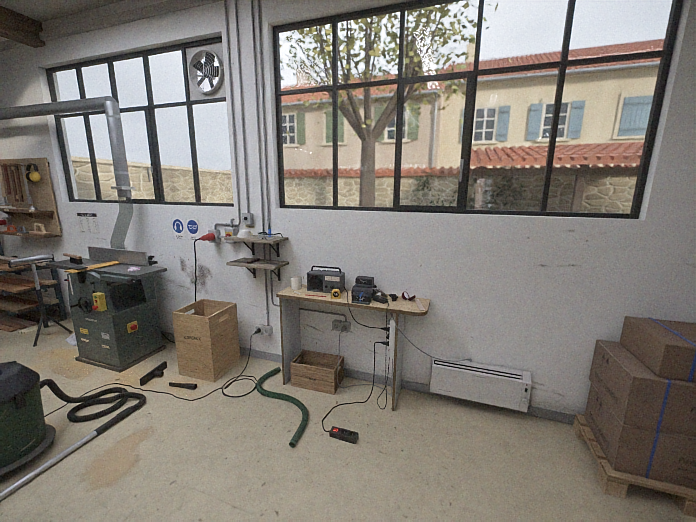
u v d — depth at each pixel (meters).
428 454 1.783
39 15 2.743
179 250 2.853
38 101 3.074
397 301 2.119
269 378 2.490
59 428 1.949
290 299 2.385
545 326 1.965
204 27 2.328
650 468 1.497
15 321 3.476
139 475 1.635
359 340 2.423
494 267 1.995
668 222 1.664
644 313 1.780
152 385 2.386
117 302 2.741
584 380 1.953
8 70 3.128
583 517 1.445
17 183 3.296
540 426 2.006
